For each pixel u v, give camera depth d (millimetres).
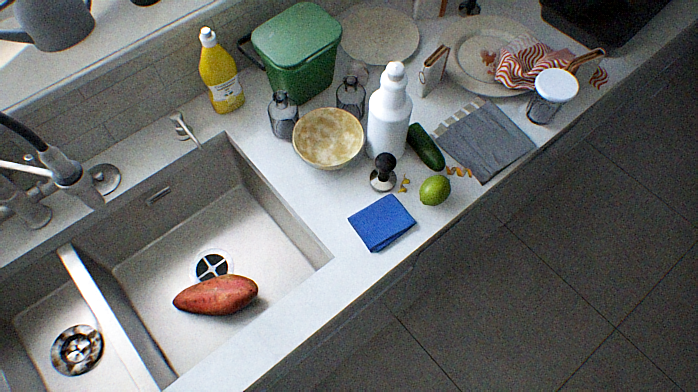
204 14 990
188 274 1183
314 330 894
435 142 1086
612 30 1251
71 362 1026
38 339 1051
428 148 1028
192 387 847
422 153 1034
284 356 872
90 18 940
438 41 1203
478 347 1767
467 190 1032
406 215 989
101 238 1084
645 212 2026
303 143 1057
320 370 1403
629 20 1268
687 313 1828
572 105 1139
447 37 1213
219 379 853
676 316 1823
